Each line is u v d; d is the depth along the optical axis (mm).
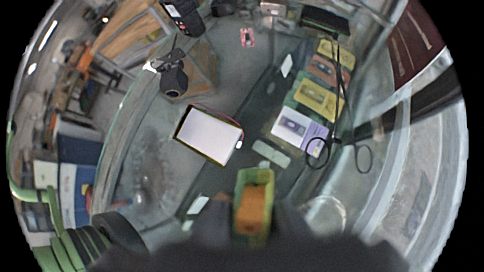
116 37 434
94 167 978
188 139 174
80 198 847
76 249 63
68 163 660
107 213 174
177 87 169
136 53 591
